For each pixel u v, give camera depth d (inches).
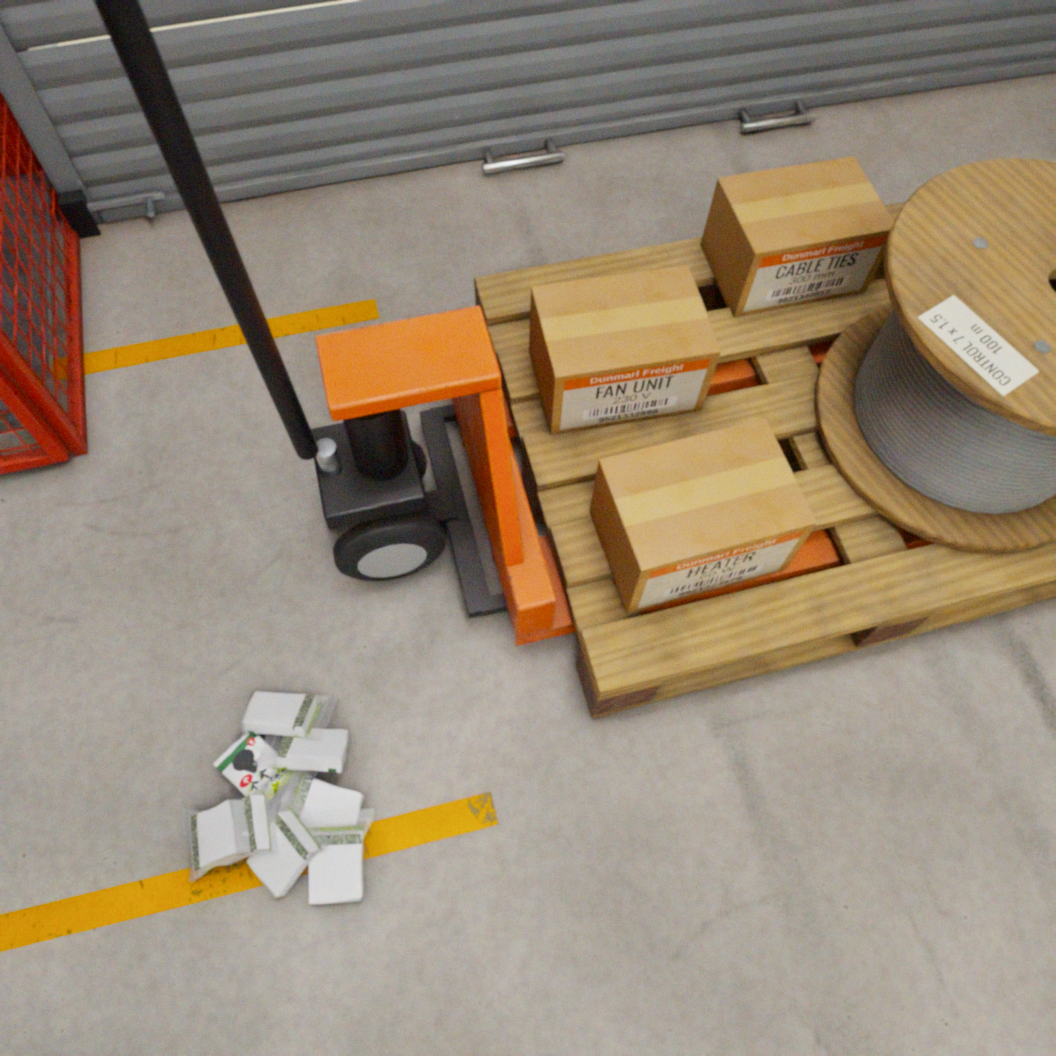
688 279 55.87
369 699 55.54
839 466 56.71
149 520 60.76
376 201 74.66
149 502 61.38
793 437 59.33
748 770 54.10
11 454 60.41
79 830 51.57
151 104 28.94
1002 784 54.01
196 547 59.93
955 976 49.13
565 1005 48.13
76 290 68.50
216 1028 47.20
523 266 71.76
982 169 50.98
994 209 49.54
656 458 49.90
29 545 59.71
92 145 67.08
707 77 76.18
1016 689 56.75
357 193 75.03
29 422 56.87
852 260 60.20
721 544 47.59
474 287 70.66
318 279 70.68
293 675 56.11
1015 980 49.08
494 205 74.74
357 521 51.82
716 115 79.23
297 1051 46.82
